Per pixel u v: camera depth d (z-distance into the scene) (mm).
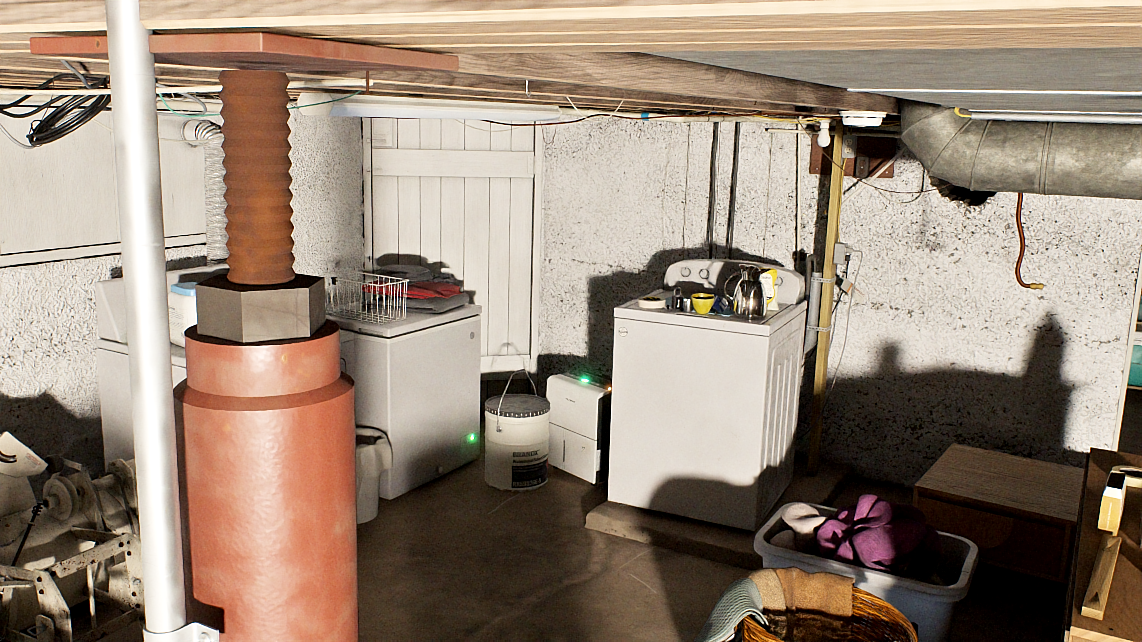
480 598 3665
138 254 417
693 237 5257
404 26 351
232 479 462
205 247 4526
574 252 5643
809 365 5055
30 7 434
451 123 5471
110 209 4049
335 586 498
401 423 4527
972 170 3090
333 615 499
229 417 455
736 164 4984
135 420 434
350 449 501
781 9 272
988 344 4600
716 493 4149
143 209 414
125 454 3708
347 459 497
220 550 470
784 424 4391
